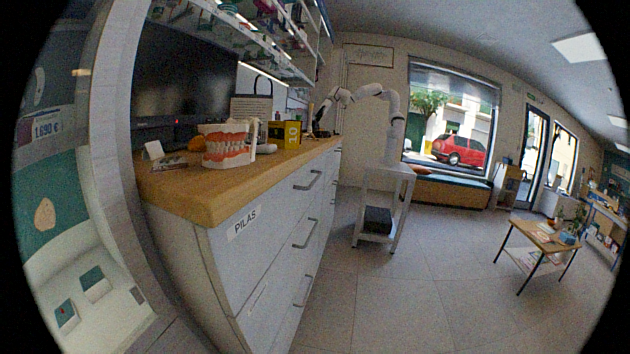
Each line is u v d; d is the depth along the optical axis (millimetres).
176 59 317
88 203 217
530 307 543
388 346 648
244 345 243
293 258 495
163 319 168
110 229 113
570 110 1221
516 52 1185
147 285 156
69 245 134
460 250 1409
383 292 1020
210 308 212
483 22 1061
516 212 2270
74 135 64
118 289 175
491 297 801
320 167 716
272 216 321
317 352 629
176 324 192
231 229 200
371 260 1336
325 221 1128
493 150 2340
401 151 2749
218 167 237
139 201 175
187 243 169
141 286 145
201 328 273
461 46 1842
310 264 797
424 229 1813
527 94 1786
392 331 736
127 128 142
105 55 66
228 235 195
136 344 98
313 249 822
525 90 1789
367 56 2416
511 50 1223
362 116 2726
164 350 144
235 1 511
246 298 241
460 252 1380
